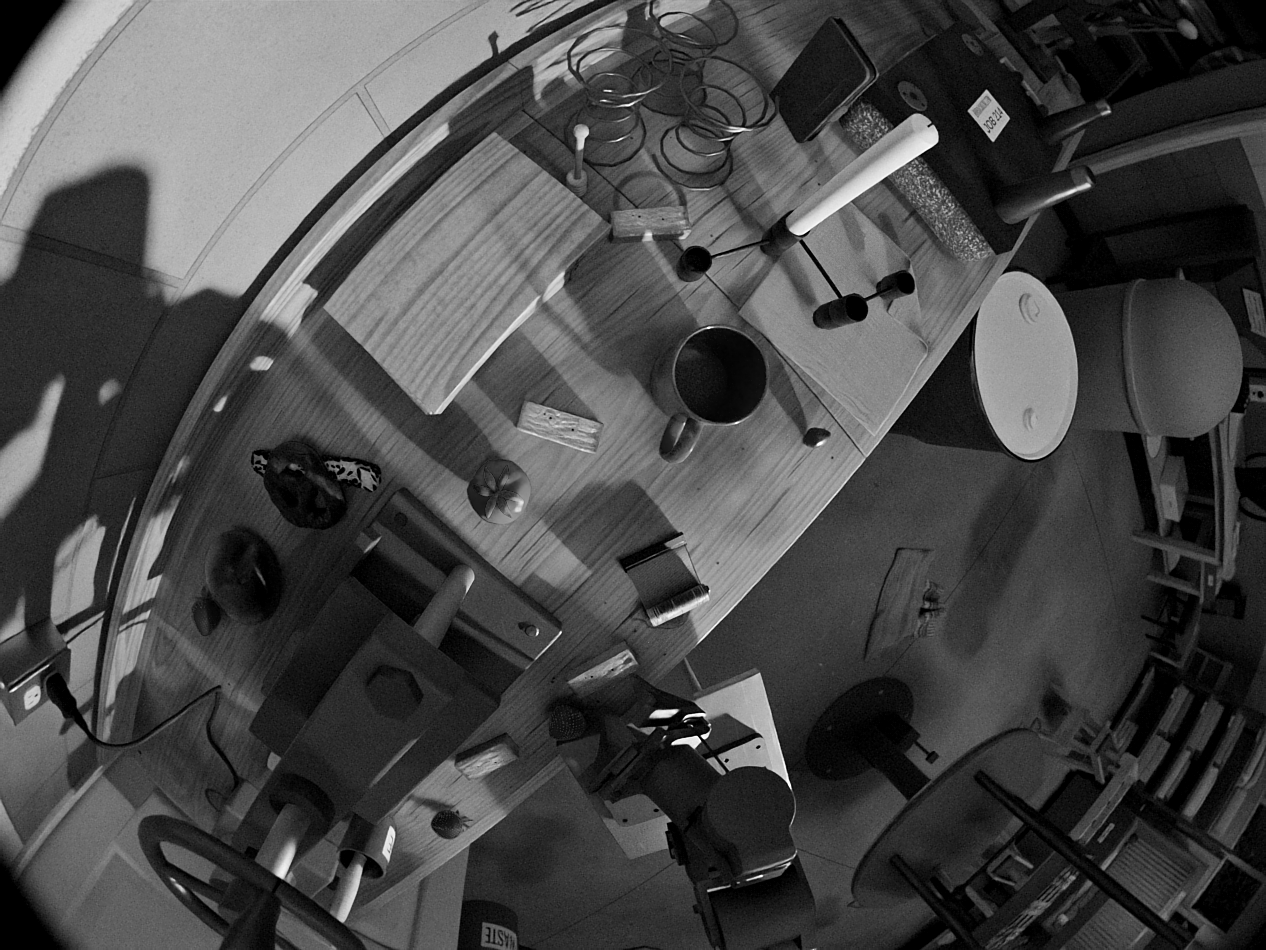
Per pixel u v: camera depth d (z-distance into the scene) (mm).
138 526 281
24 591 119
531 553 442
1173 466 1626
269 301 295
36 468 121
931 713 1743
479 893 1439
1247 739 1152
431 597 403
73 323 117
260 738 289
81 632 226
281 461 335
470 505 424
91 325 135
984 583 1688
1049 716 2060
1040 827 711
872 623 1576
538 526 440
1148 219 1098
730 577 487
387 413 396
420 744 321
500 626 420
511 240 349
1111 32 823
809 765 1611
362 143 278
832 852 1787
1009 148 381
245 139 169
